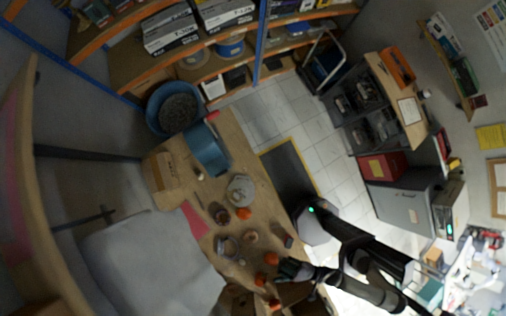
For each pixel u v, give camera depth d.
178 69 1.204
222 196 0.864
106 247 0.232
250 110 1.830
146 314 0.216
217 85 1.494
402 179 1.349
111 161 0.600
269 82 1.884
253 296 0.767
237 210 0.802
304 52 1.690
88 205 0.396
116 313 0.261
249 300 0.742
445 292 0.994
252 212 0.867
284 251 0.856
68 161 0.370
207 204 0.853
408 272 0.508
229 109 0.915
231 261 0.827
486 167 0.573
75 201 0.346
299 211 1.559
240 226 0.854
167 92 1.038
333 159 1.849
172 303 0.266
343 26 1.408
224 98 1.822
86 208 0.382
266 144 1.805
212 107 1.801
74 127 0.439
